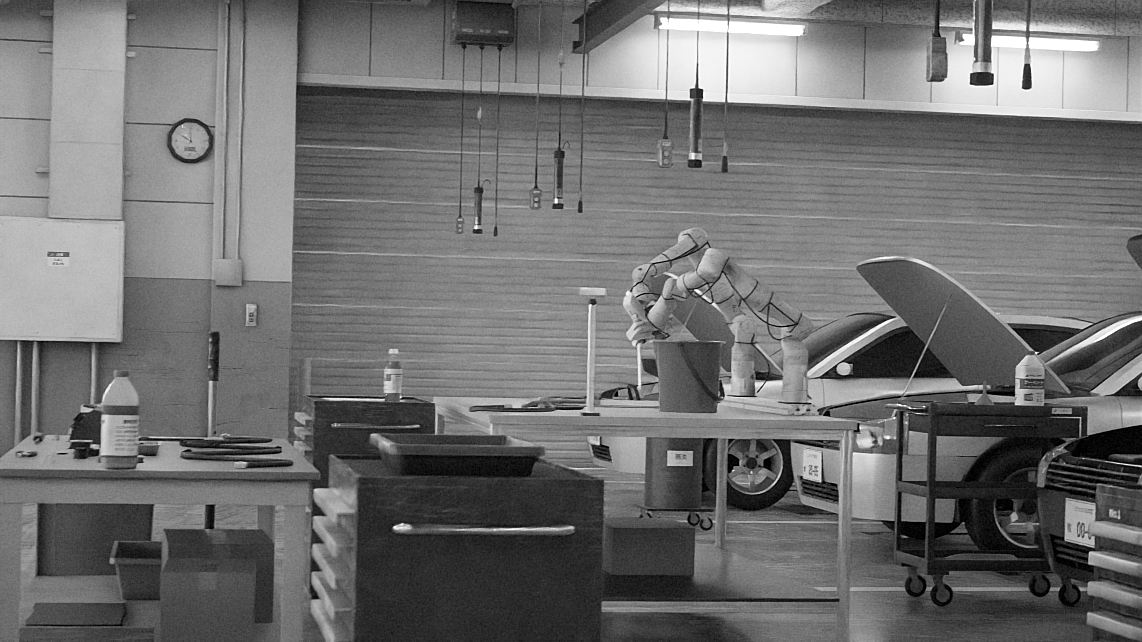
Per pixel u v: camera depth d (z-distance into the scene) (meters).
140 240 16.188
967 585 9.816
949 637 8.049
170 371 16.231
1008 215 18.679
